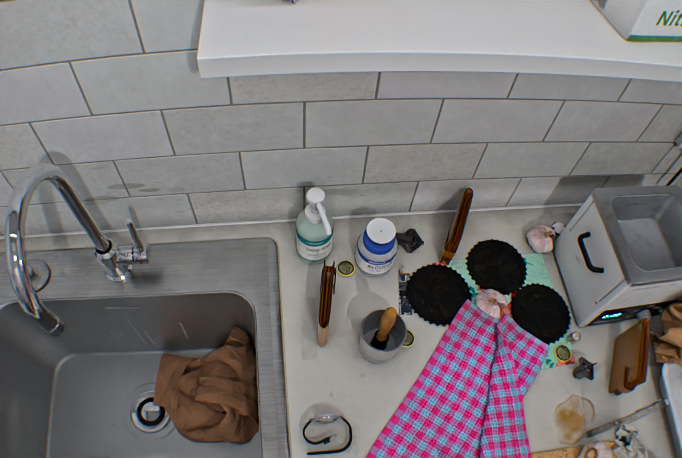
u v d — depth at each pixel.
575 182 0.929
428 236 0.939
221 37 0.387
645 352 0.742
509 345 0.823
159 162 0.758
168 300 0.861
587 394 0.790
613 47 0.421
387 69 0.404
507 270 0.907
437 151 0.810
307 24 0.401
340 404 0.767
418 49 0.392
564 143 0.821
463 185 0.902
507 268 0.909
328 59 0.389
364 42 0.393
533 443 0.745
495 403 0.760
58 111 0.637
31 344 0.908
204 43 0.383
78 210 0.681
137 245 0.788
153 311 0.890
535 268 0.914
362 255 0.843
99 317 0.891
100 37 0.548
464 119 0.749
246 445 0.951
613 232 0.733
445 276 0.893
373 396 0.776
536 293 0.884
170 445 0.938
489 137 0.791
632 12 0.409
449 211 0.968
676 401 0.782
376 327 0.830
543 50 0.406
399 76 0.663
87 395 0.975
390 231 0.816
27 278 0.509
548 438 0.749
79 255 0.870
